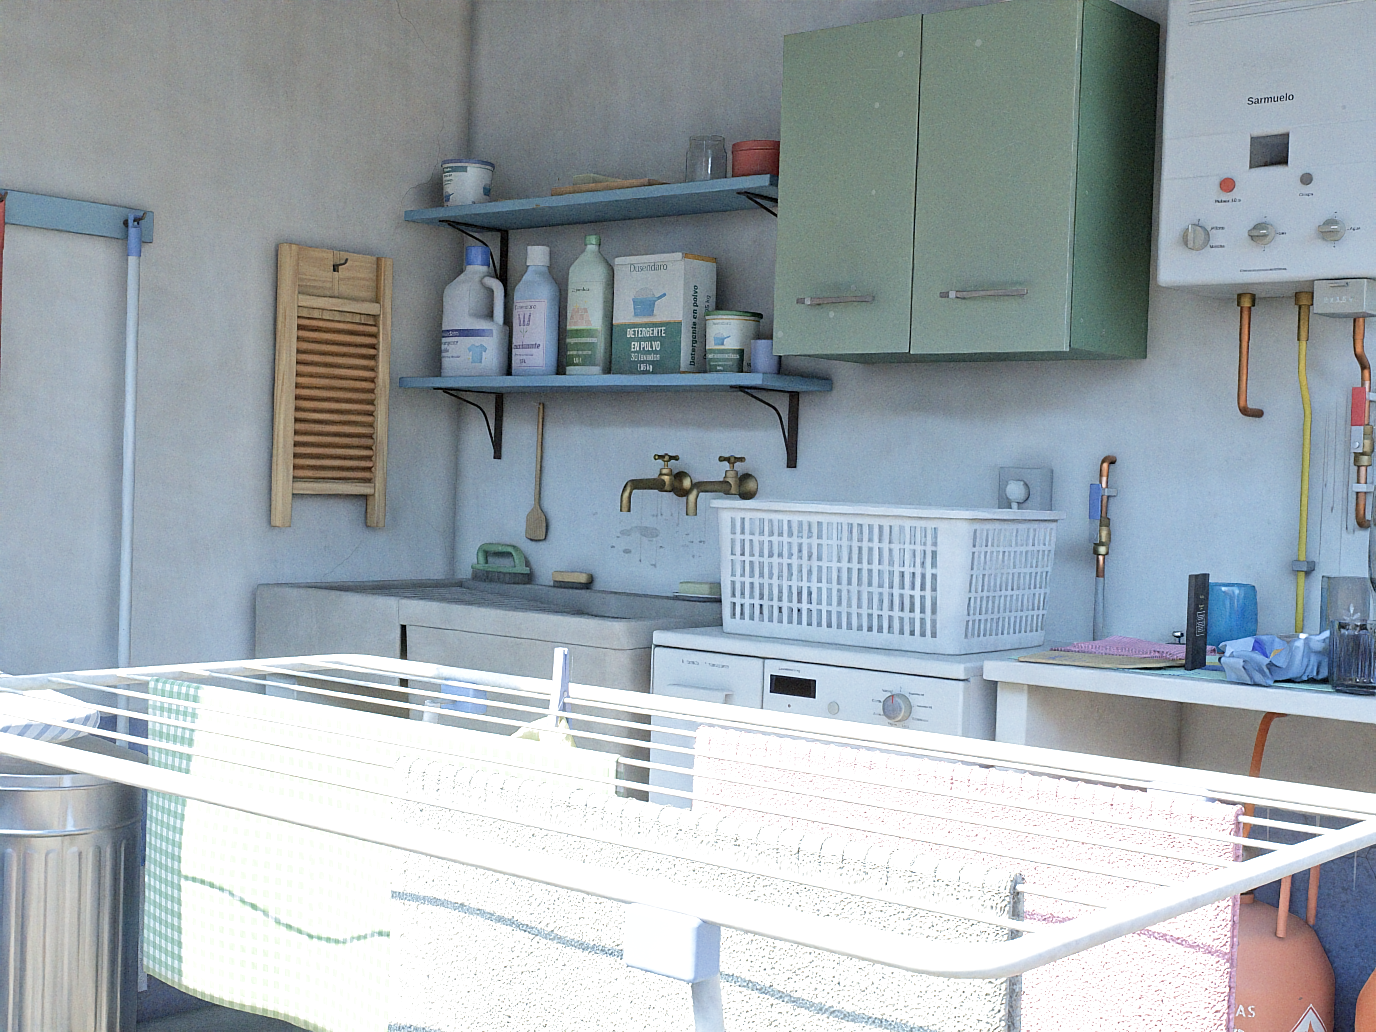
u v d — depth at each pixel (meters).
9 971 2.901
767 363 3.359
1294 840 2.900
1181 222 2.793
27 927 2.902
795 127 3.195
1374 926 2.818
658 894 0.840
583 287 3.705
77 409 3.424
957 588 2.753
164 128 3.542
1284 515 2.913
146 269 3.524
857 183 3.109
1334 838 1.020
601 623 3.079
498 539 4.073
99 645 3.480
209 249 3.631
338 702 3.743
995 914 0.878
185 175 3.582
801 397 3.532
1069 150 2.850
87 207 3.403
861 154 3.104
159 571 3.574
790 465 3.541
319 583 3.780
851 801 1.102
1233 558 2.967
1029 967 0.757
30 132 3.328
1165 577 3.044
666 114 3.758
